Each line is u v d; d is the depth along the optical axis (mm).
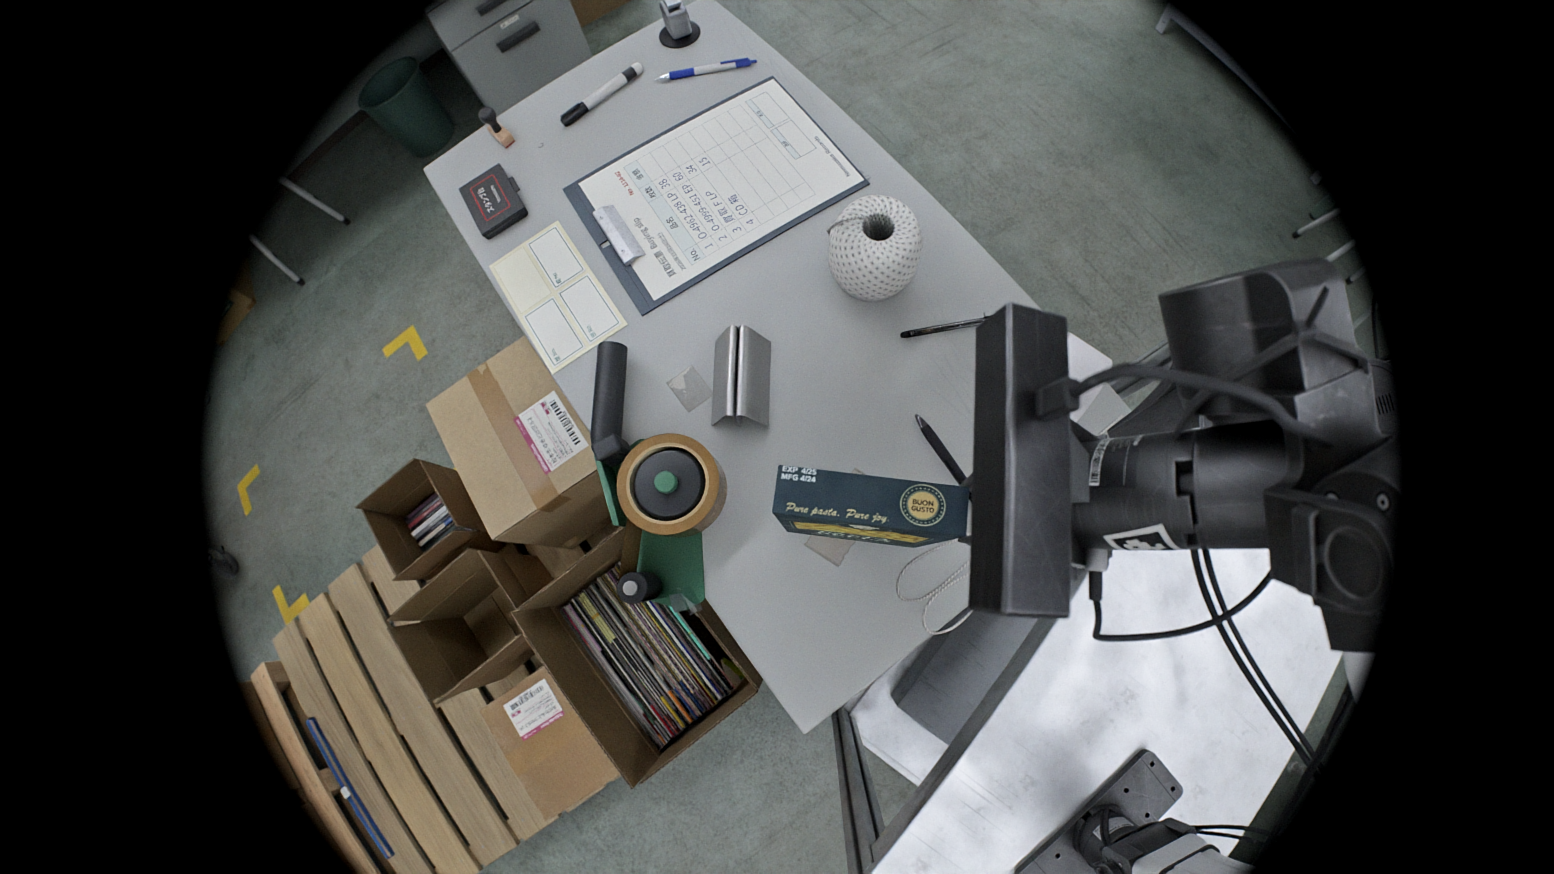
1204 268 1508
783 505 361
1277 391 169
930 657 1098
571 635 933
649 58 677
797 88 656
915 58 1687
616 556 967
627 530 506
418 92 1458
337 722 1228
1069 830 495
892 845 511
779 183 623
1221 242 1524
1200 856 327
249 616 1392
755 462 563
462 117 1712
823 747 1293
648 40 684
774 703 1316
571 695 803
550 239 622
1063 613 186
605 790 1285
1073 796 511
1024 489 190
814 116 646
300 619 1282
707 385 581
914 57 1688
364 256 1614
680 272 604
